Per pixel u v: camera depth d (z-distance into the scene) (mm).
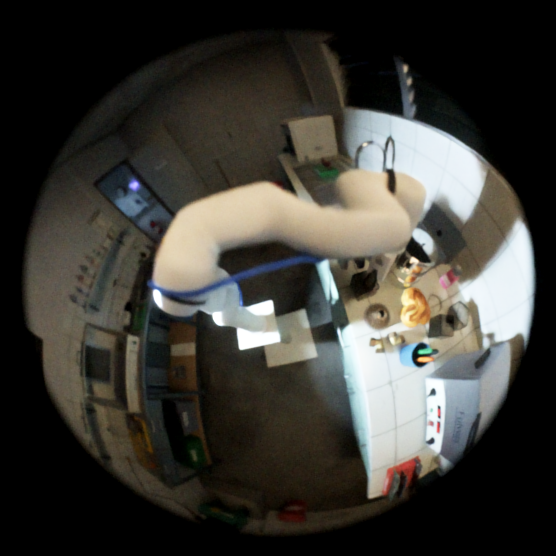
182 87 551
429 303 415
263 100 1068
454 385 146
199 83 596
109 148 622
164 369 1353
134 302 1113
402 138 370
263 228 177
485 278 203
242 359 1378
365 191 147
